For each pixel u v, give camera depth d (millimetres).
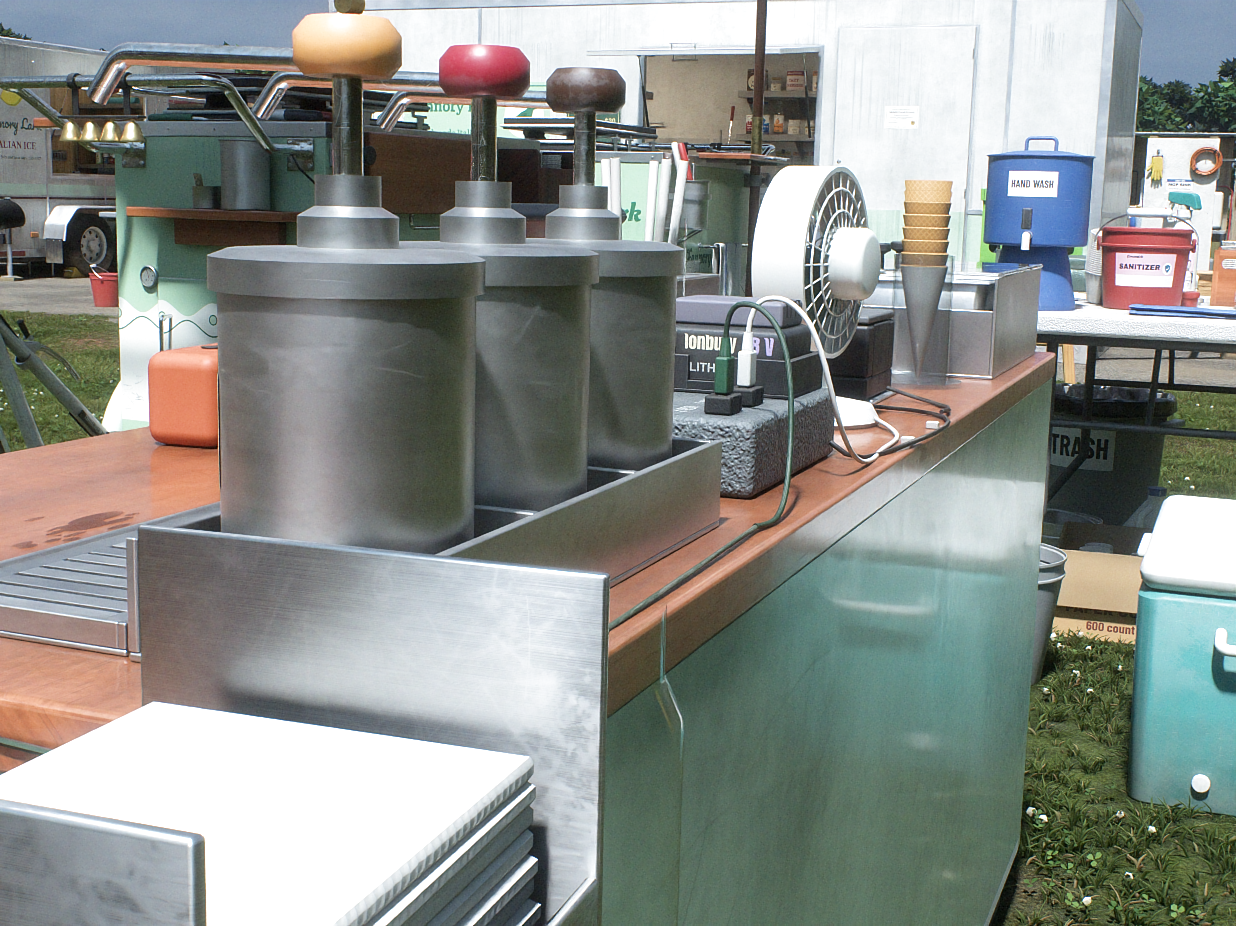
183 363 1121
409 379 595
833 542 1005
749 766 874
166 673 351
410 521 604
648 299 812
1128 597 3471
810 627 976
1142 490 4405
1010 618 1876
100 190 16838
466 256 617
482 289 624
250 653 343
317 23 597
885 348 1528
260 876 257
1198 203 3879
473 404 634
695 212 4987
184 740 318
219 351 614
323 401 587
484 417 698
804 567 950
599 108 817
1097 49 9553
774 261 1268
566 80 812
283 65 622
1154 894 2197
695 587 763
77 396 7152
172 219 3623
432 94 859
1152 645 2513
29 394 7032
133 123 3185
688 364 1114
